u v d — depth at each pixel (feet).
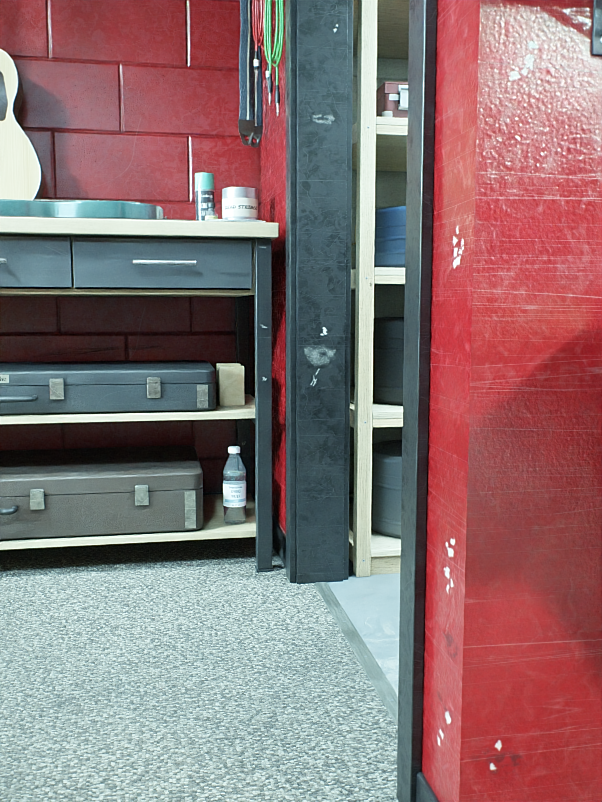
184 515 6.922
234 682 4.874
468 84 2.846
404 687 3.564
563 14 2.791
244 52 7.566
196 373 6.803
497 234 2.841
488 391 2.904
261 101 7.741
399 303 8.730
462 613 3.005
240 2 7.524
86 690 4.769
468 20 2.835
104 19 7.845
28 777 3.884
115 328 8.207
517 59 2.780
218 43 8.067
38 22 7.739
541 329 2.914
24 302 8.015
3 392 6.559
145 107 8.010
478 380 2.892
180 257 6.485
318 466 6.523
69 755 4.075
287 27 6.204
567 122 2.840
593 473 3.021
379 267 6.956
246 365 8.303
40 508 6.671
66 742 4.197
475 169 2.800
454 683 3.101
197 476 6.917
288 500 6.616
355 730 4.322
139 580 6.697
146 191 8.106
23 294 6.837
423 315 3.269
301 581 6.612
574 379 2.961
